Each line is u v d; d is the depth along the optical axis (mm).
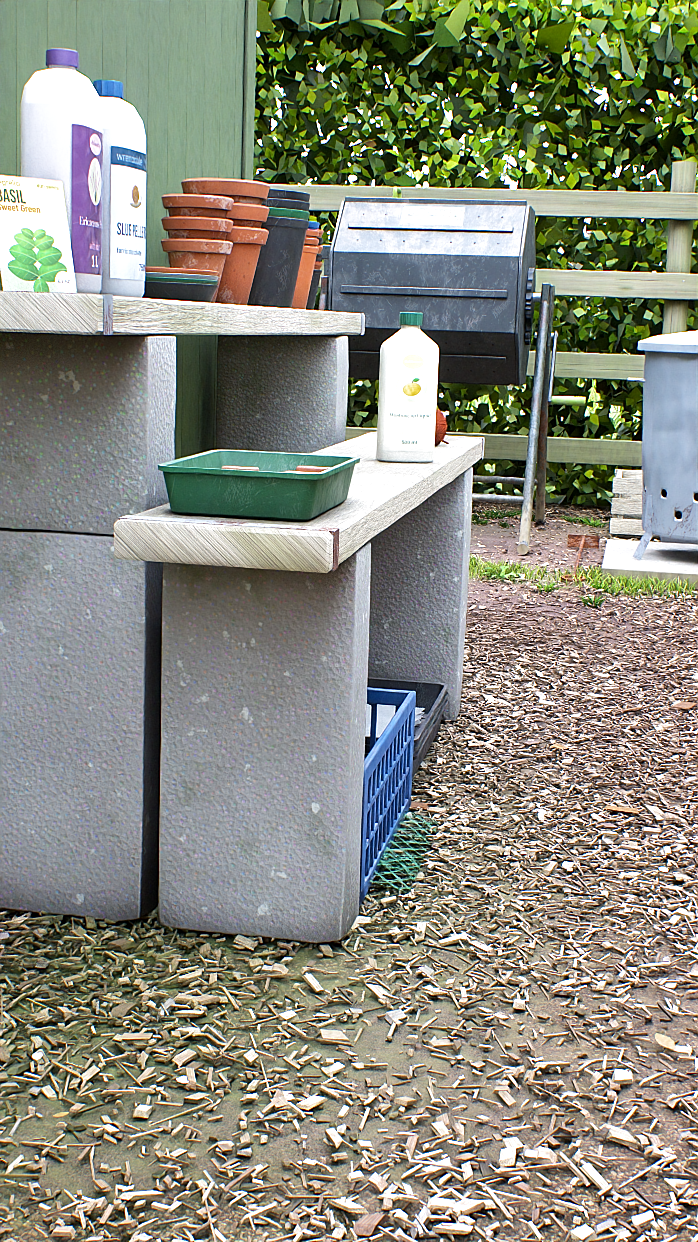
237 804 1662
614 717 2707
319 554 1438
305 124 5967
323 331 2444
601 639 3414
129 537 1471
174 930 1725
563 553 4733
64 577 1652
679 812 2176
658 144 6015
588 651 3325
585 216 5346
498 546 4780
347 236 4760
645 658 3203
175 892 1693
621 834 2115
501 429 5934
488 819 2118
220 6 2577
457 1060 1426
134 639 1649
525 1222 1170
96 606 1651
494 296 4651
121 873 1702
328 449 2399
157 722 1708
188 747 1660
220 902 1686
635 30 5431
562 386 5863
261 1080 1368
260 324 2044
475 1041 1466
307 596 1605
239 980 1579
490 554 4658
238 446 2629
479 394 5903
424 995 1577
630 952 1682
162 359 1637
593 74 5496
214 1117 1311
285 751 1640
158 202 2330
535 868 1959
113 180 1689
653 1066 1443
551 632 3469
